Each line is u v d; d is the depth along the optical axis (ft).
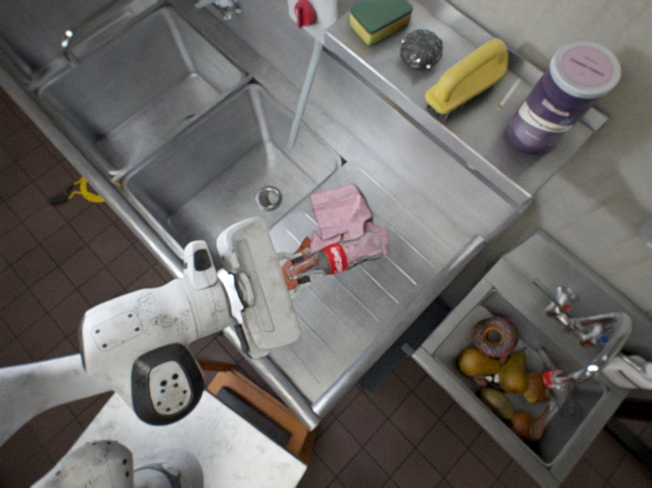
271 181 4.990
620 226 2.565
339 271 2.245
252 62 4.287
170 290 1.794
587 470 5.702
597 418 3.292
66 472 1.896
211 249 4.712
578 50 1.767
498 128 2.222
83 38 5.594
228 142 4.655
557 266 3.200
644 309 2.929
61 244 6.670
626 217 2.484
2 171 7.072
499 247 3.774
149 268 6.554
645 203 2.321
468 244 3.543
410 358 6.146
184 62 5.253
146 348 1.690
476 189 3.107
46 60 5.451
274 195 4.909
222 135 4.486
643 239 2.506
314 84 3.870
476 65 2.022
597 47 1.773
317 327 3.433
